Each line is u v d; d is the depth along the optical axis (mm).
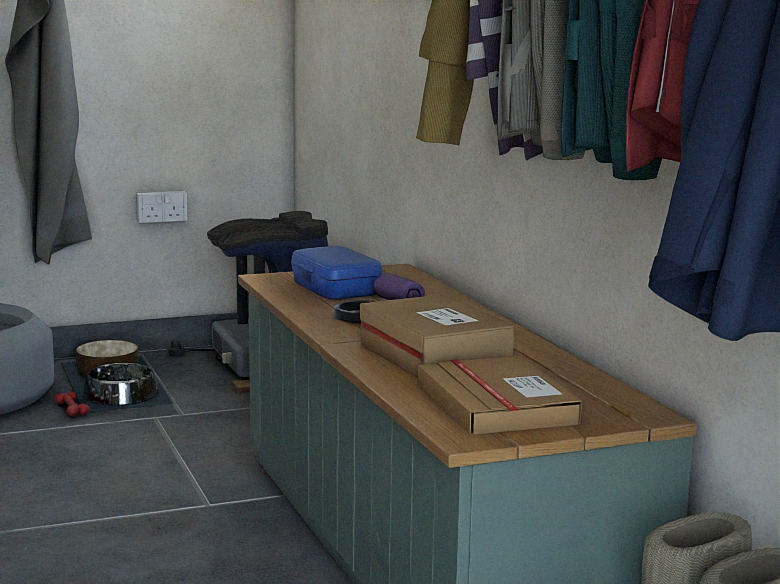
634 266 2175
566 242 2393
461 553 1909
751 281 1417
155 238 3897
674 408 2091
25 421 3316
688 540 1818
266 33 3877
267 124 3943
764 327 1481
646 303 2148
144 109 3797
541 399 1985
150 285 3924
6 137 3672
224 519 2738
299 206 3976
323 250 2872
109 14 3698
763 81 1399
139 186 3843
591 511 1977
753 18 1454
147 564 2521
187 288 3969
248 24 3851
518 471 1912
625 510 2000
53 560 2529
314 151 3794
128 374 3623
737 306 1423
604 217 2257
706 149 1472
